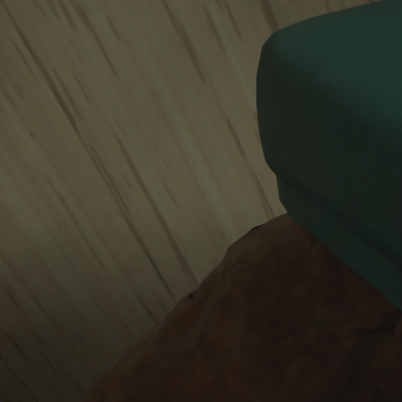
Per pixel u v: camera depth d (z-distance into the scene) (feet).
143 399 0.278
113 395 0.287
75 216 0.569
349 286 0.254
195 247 0.578
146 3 0.471
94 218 0.569
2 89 0.513
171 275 0.595
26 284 0.612
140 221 0.568
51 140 0.533
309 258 0.267
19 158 0.544
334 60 0.210
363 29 0.222
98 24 0.482
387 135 0.185
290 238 0.274
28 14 0.481
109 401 0.287
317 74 0.209
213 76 0.497
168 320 0.294
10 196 0.563
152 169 0.541
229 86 0.500
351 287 0.254
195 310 0.286
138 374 0.285
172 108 0.512
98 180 0.549
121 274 0.598
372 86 0.195
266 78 0.226
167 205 0.558
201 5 0.470
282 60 0.221
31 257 0.595
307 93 0.209
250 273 0.275
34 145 0.536
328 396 0.237
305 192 0.216
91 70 0.500
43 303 0.622
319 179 0.207
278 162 0.225
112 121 0.521
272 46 0.229
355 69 0.203
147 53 0.491
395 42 0.211
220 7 0.470
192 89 0.503
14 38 0.491
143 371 0.285
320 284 0.259
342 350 0.243
